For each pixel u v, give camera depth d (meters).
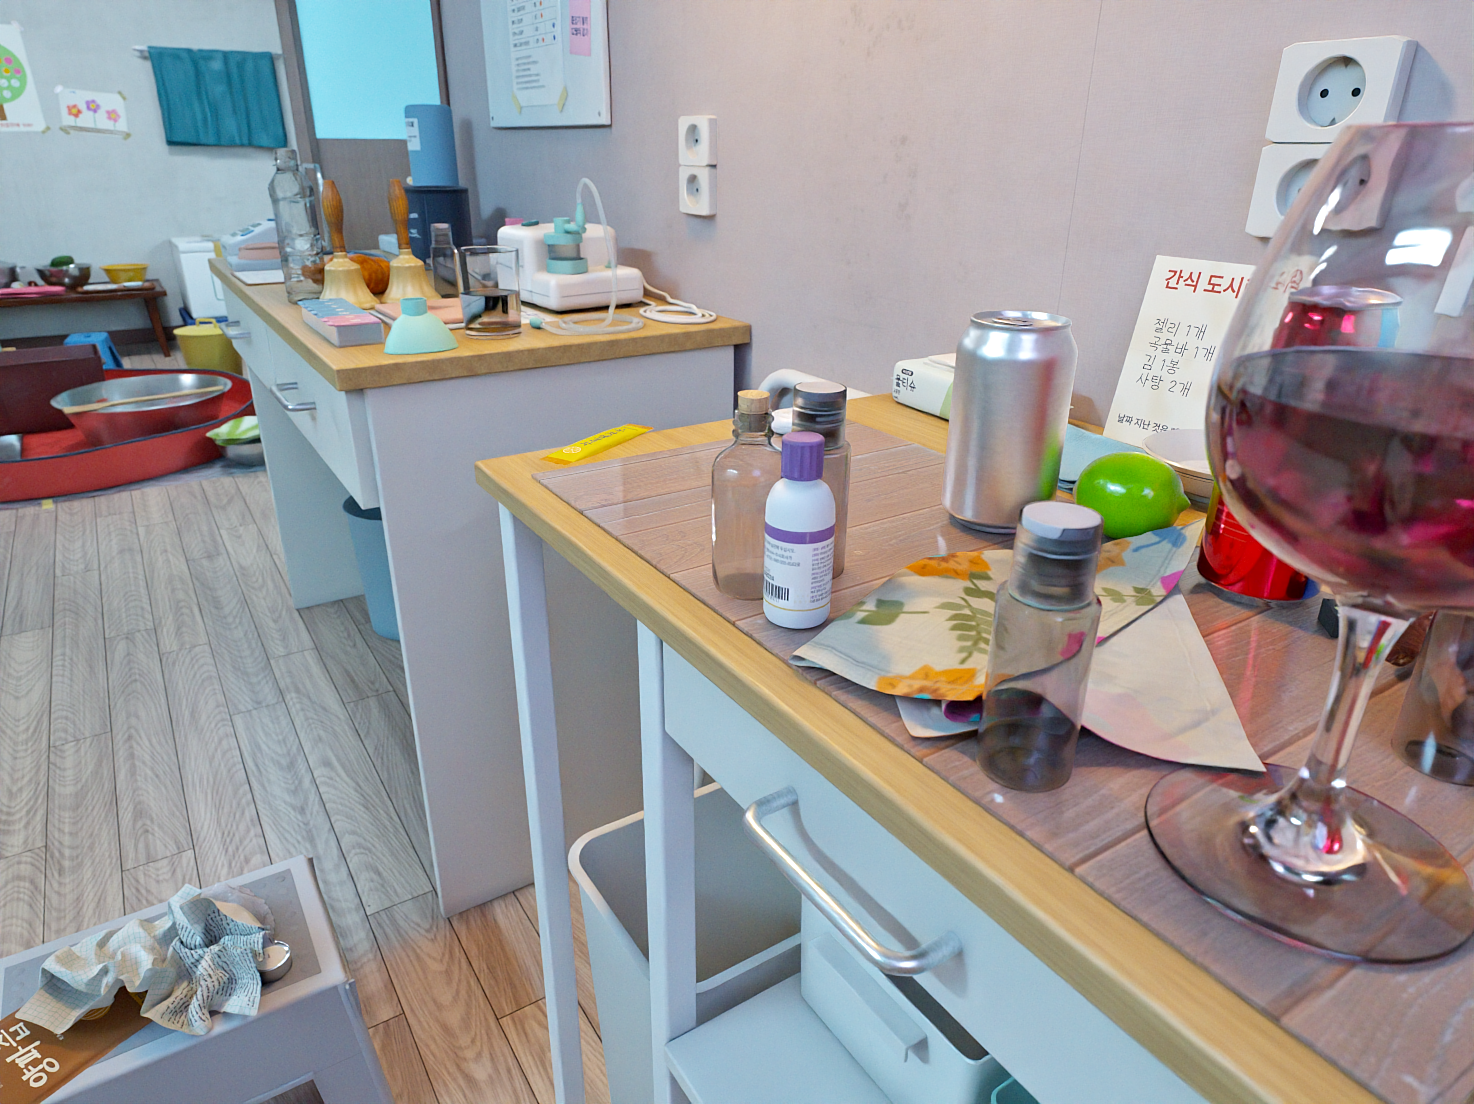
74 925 1.236
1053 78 0.756
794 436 0.419
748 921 0.949
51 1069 0.814
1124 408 0.735
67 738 1.620
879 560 0.518
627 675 1.278
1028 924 0.289
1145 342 0.720
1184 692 0.393
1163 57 0.678
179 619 2.023
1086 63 0.729
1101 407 0.782
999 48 0.792
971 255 0.864
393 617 1.915
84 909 1.261
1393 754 0.356
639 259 1.396
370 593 1.915
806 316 1.089
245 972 0.878
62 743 1.606
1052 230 0.786
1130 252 0.731
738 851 0.911
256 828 1.412
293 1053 0.907
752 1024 0.638
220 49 4.506
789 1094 0.592
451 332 1.111
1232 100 0.644
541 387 1.071
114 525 2.510
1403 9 0.553
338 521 2.054
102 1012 0.862
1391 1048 0.240
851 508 0.592
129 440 2.990
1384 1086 0.230
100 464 2.728
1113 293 0.751
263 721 1.671
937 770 0.346
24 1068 0.810
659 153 1.286
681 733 0.509
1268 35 0.617
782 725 0.390
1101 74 0.720
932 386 0.791
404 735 1.635
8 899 1.277
